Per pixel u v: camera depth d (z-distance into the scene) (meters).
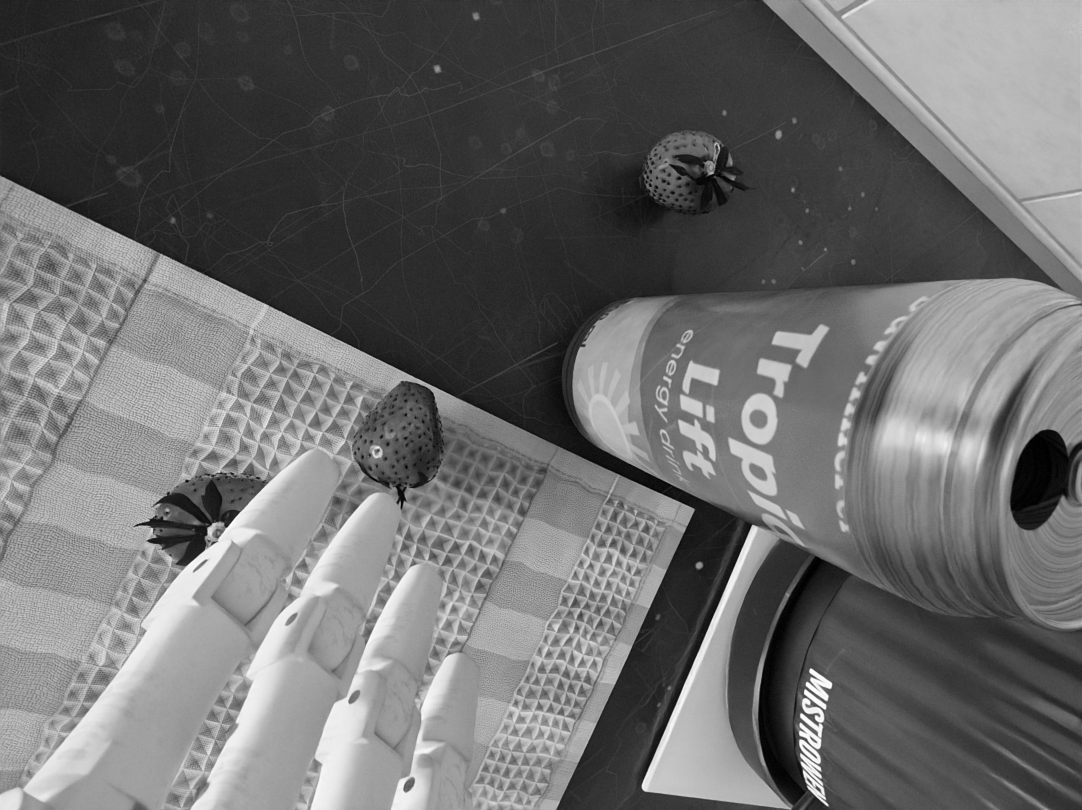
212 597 0.092
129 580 0.187
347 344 0.203
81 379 0.174
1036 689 0.190
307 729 0.092
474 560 0.231
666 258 0.247
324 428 0.202
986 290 0.099
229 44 0.178
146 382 0.181
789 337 0.122
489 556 0.233
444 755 0.118
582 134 0.225
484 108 0.209
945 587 0.097
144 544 0.187
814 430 0.108
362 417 0.207
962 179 0.302
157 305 0.179
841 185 0.276
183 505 0.161
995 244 0.324
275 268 0.192
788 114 0.259
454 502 0.224
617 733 0.275
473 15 0.203
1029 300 0.095
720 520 0.279
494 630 0.239
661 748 0.280
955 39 0.233
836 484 0.104
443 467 0.221
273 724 0.088
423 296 0.211
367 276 0.203
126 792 0.066
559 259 0.229
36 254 0.166
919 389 0.093
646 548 0.262
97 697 0.189
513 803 0.256
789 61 0.255
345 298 0.202
